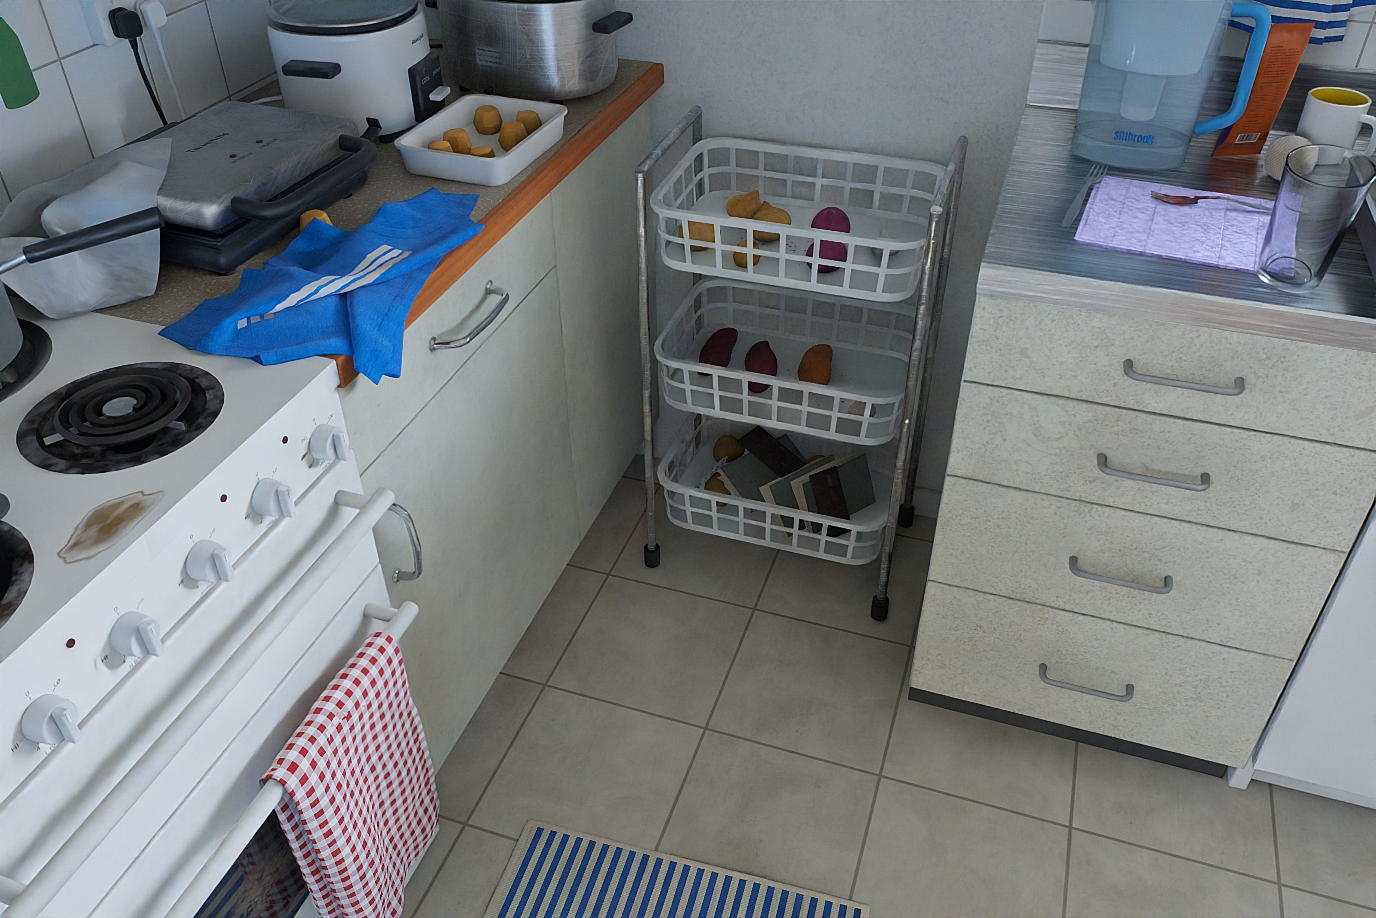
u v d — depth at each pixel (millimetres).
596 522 2356
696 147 1949
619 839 1747
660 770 1850
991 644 1723
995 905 1652
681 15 1920
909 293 1736
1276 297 1288
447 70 1953
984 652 1738
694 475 2281
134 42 1560
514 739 1903
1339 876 1685
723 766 1855
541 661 2045
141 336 1229
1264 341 1305
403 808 1395
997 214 1470
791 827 1761
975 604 1687
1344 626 1493
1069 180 1556
